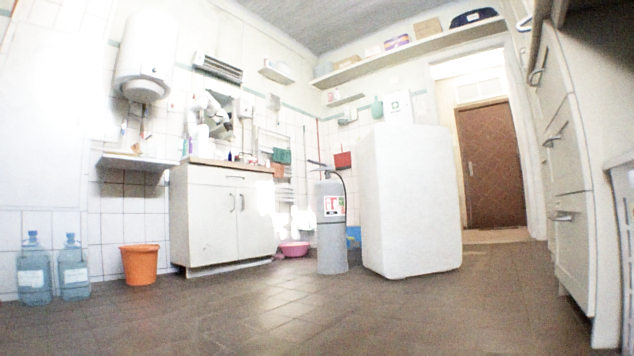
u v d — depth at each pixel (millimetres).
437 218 1459
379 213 1422
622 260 398
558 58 492
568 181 591
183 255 1698
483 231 3523
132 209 1657
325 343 720
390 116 2928
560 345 476
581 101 464
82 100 1205
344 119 3445
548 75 627
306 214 3204
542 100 771
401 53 2794
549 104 668
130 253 1387
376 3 2644
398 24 2987
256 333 805
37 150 1008
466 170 4174
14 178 910
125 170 1637
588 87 451
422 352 607
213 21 2310
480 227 4027
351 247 2947
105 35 1297
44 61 1015
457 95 4248
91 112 1253
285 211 2920
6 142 878
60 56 1084
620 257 401
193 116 1926
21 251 912
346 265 1733
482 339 612
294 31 3119
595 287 433
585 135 462
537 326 603
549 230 1245
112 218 1537
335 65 3276
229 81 2446
